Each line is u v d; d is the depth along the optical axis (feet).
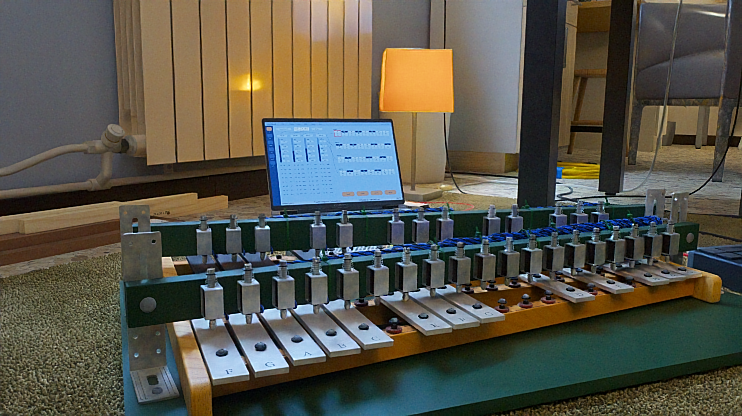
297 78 5.561
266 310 1.952
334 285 1.927
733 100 7.289
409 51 5.114
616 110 5.966
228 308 1.785
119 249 3.640
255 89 5.121
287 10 5.362
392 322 1.841
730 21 7.125
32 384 1.792
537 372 1.788
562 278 2.422
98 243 3.697
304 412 1.539
